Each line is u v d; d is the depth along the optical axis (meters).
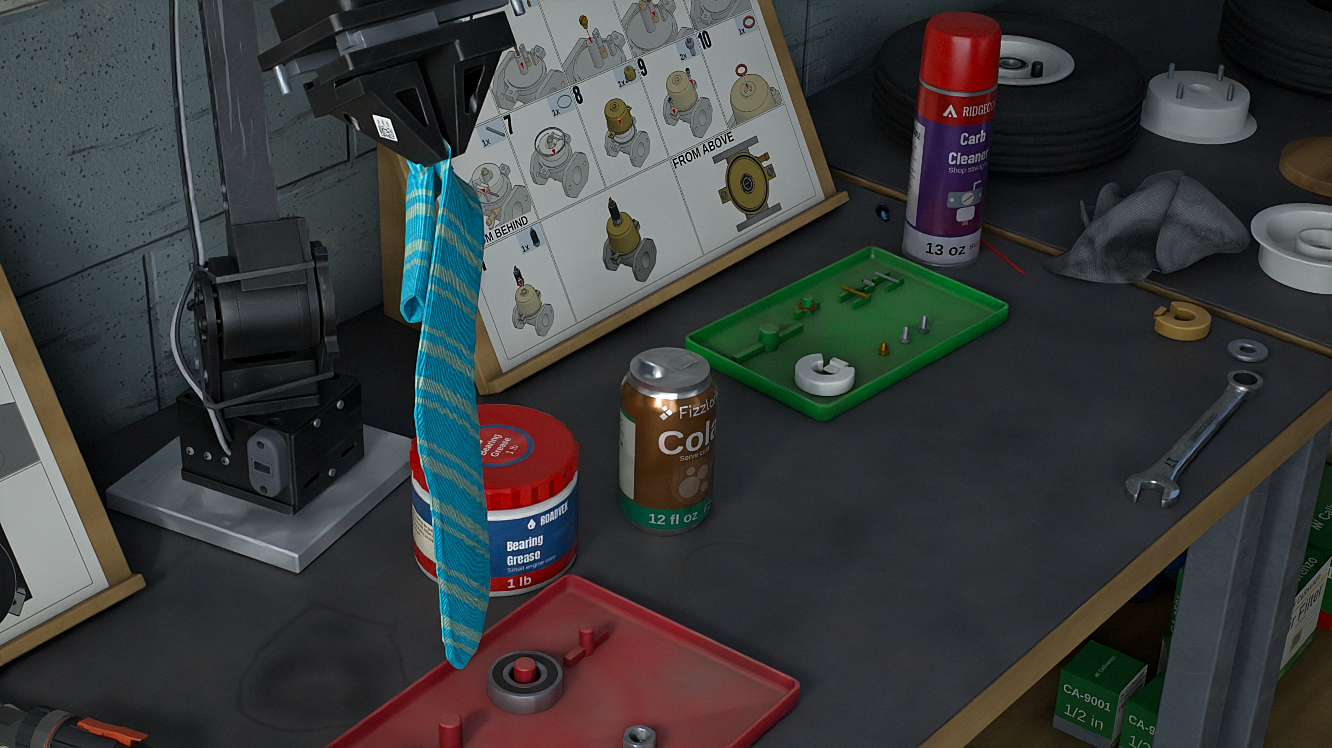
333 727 1.343
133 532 1.515
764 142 1.920
